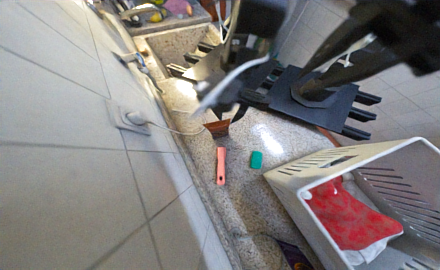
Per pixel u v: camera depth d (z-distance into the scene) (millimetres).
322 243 199
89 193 102
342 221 273
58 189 87
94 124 144
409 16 94
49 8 183
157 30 696
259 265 308
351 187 375
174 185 234
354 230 275
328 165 357
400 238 327
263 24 109
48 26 162
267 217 347
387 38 117
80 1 303
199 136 436
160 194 183
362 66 114
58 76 135
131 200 134
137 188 152
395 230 261
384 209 340
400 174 267
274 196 368
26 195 73
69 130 115
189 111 475
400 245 312
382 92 842
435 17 93
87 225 90
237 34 369
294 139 438
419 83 691
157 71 577
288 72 499
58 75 136
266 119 467
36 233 69
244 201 362
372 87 874
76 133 119
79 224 87
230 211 351
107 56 273
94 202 102
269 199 365
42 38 143
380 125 949
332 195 284
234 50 145
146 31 682
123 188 133
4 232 61
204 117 466
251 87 467
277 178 278
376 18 108
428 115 722
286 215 350
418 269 262
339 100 450
